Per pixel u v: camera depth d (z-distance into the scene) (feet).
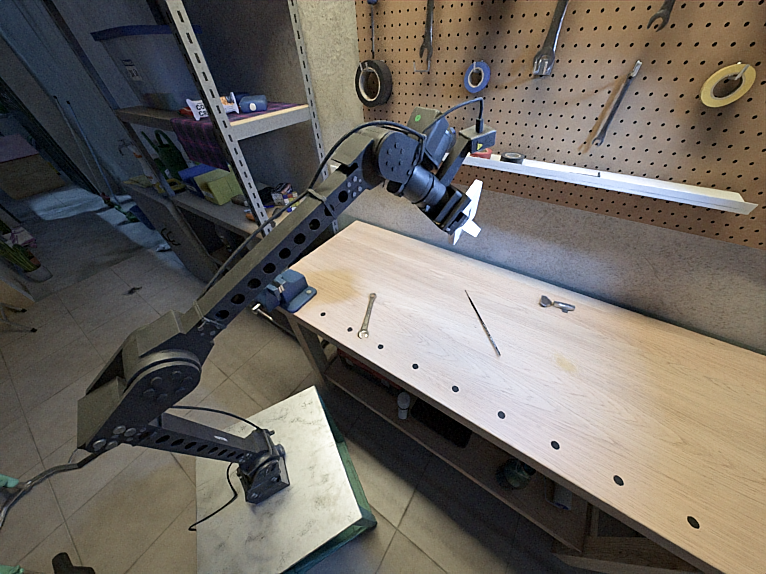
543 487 3.321
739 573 1.338
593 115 1.925
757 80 1.447
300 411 2.575
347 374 4.568
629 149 1.928
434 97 2.456
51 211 11.858
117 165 10.638
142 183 5.655
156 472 4.280
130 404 0.866
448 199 1.433
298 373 5.493
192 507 3.933
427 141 1.175
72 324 6.734
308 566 3.140
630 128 1.857
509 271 3.156
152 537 3.697
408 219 3.664
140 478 4.225
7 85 9.610
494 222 2.971
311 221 1.150
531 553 3.445
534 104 2.078
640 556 2.205
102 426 0.842
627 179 1.962
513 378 2.178
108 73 6.045
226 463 2.273
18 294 7.067
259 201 3.153
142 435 1.115
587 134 2.010
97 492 4.102
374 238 3.790
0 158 12.172
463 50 2.117
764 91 1.455
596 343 2.387
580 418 1.931
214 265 6.185
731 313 2.238
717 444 1.768
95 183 12.388
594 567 2.831
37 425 4.890
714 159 1.721
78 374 5.659
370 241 3.738
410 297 2.904
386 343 2.478
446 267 3.255
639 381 2.113
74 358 5.966
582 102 1.915
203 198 4.675
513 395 2.076
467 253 3.453
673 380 2.107
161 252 9.003
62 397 5.285
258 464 1.744
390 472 4.171
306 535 1.918
